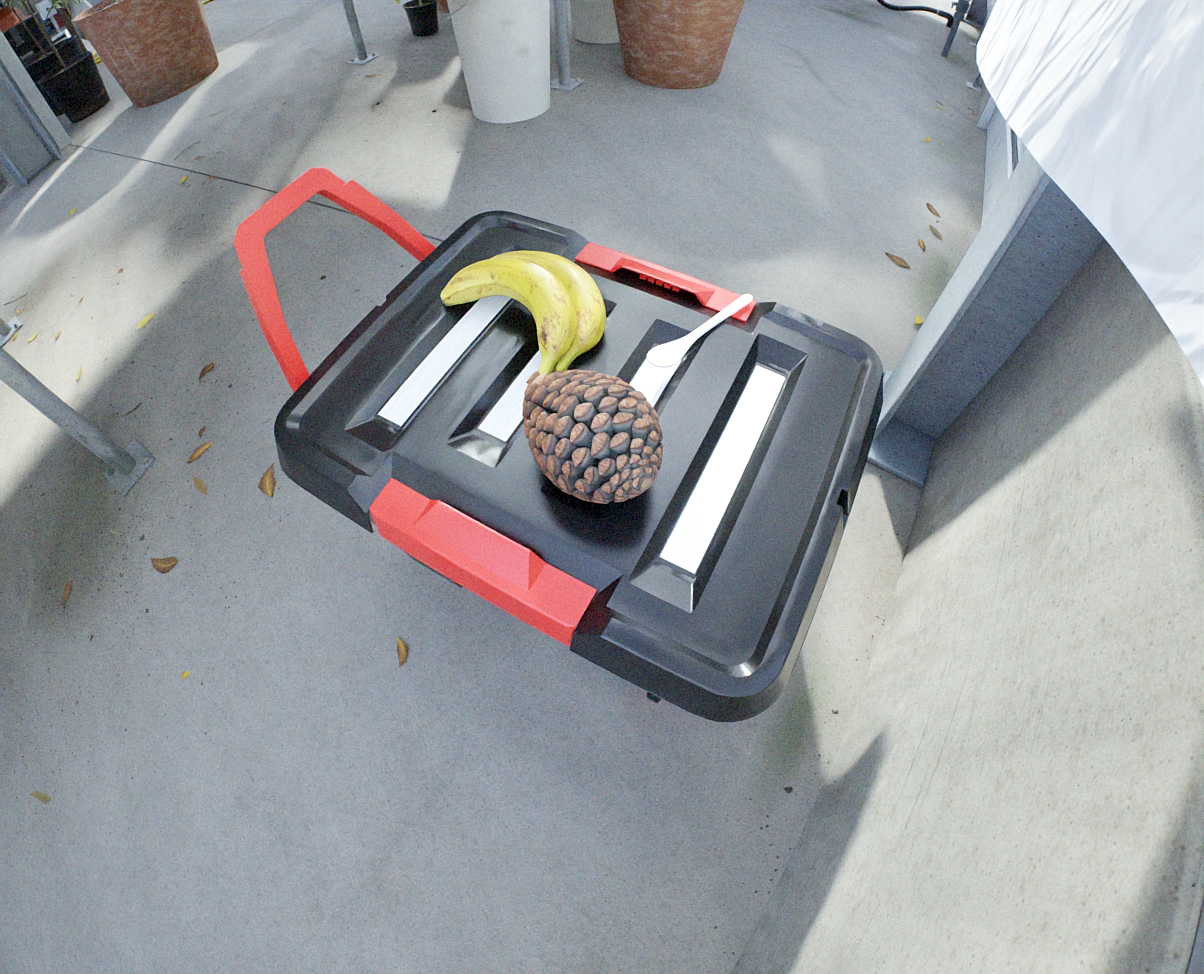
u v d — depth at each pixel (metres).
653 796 0.528
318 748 0.542
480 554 0.359
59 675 0.555
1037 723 0.258
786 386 0.431
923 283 0.900
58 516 0.672
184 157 1.208
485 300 0.479
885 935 0.272
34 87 1.125
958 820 0.279
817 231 0.959
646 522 0.368
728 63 1.367
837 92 1.301
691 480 0.389
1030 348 0.494
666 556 0.366
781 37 1.522
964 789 0.292
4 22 1.401
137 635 0.591
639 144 1.102
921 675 0.444
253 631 0.603
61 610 0.600
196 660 0.581
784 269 0.901
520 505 0.374
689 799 0.526
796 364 0.440
